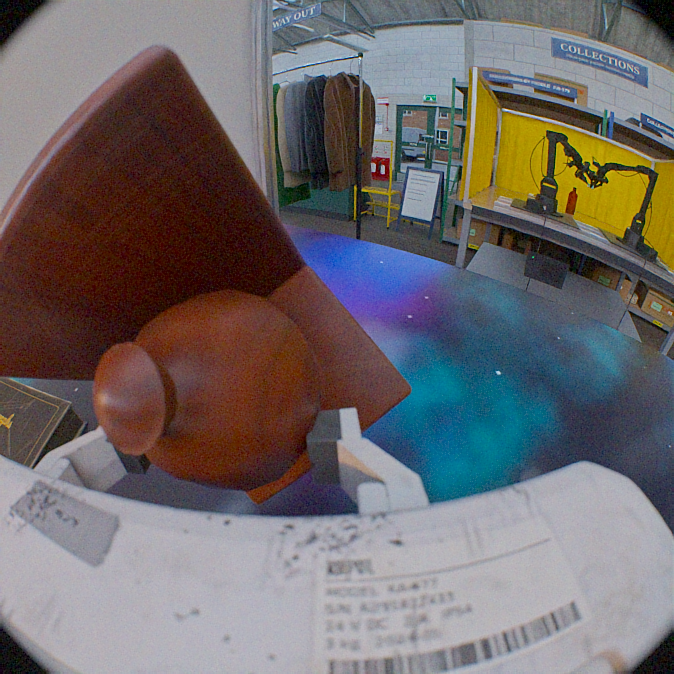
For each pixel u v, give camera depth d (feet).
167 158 0.166
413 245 9.665
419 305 1.406
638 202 4.608
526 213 3.901
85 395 0.900
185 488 0.670
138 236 0.204
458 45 13.064
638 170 2.536
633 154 4.021
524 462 0.718
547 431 0.794
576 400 0.883
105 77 0.891
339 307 0.461
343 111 4.827
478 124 4.251
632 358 1.048
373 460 0.218
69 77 0.700
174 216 0.218
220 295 0.264
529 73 5.690
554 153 3.313
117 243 0.191
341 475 0.258
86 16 0.485
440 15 11.453
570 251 8.250
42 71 0.526
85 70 0.754
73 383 0.944
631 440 0.689
